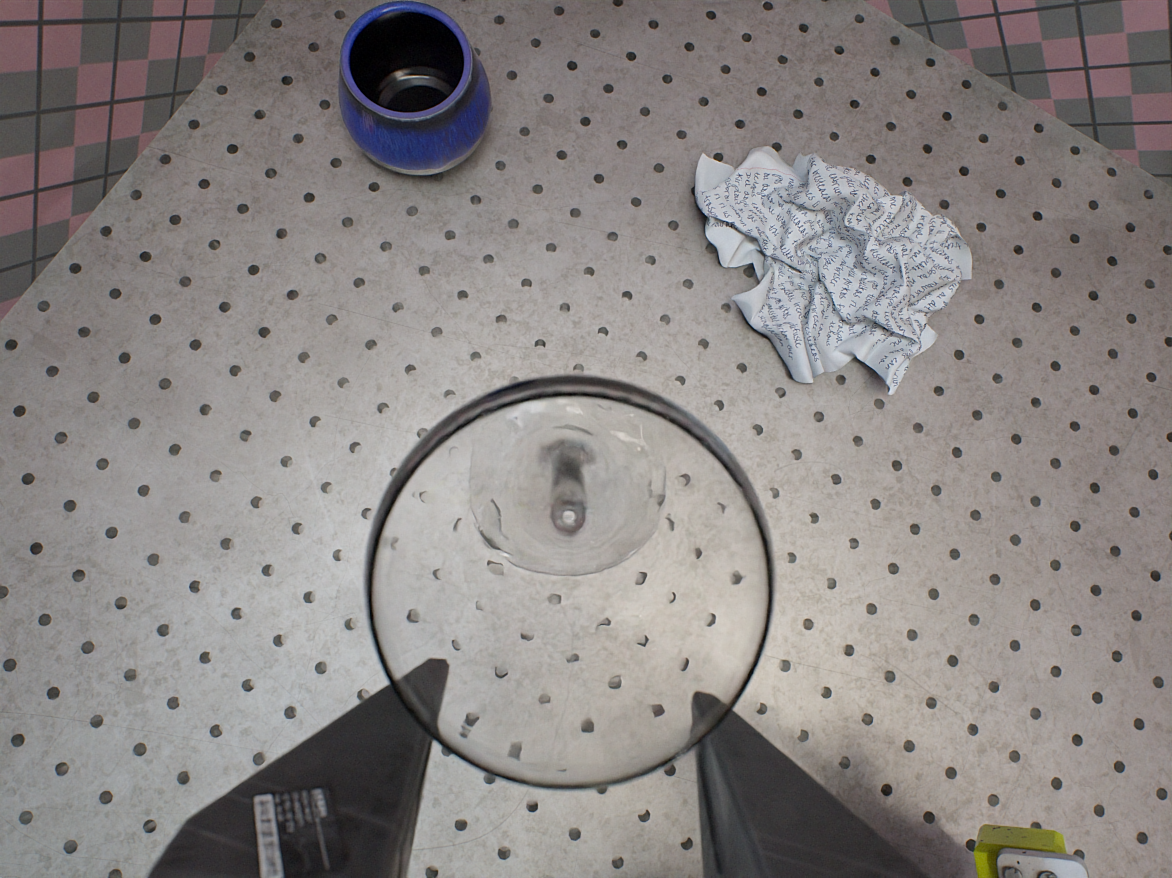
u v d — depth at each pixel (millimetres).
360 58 427
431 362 433
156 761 390
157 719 393
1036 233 472
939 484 443
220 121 447
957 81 485
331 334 431
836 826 117
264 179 443
